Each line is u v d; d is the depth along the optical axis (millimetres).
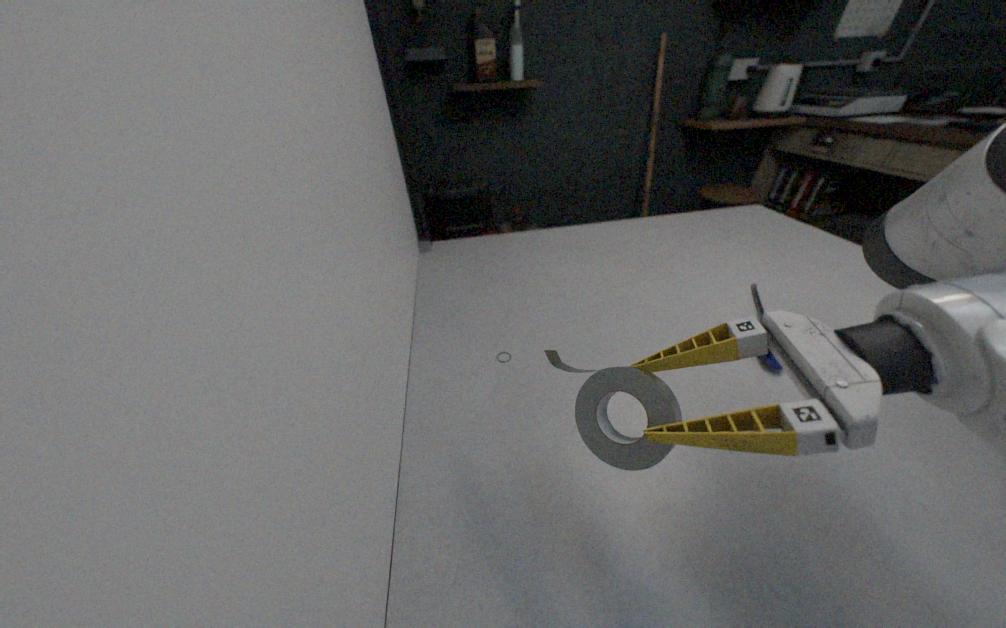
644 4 1390
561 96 1542
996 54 1778
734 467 450
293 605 201
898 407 514
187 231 162
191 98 177
